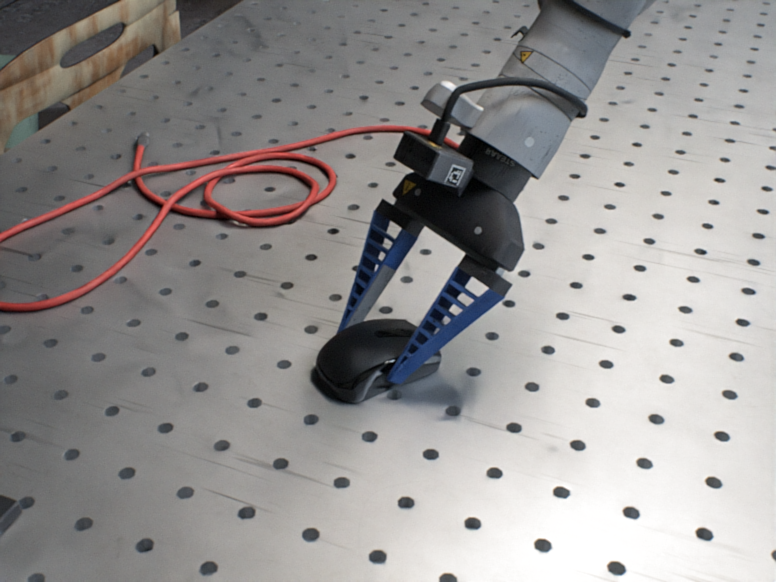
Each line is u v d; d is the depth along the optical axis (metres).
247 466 0.712
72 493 0.690
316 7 1.510
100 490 0.693
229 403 0.767
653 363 0.807
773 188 1.046
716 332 0.841
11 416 0.756
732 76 1.290
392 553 0.647
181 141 1.138
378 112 1.201
